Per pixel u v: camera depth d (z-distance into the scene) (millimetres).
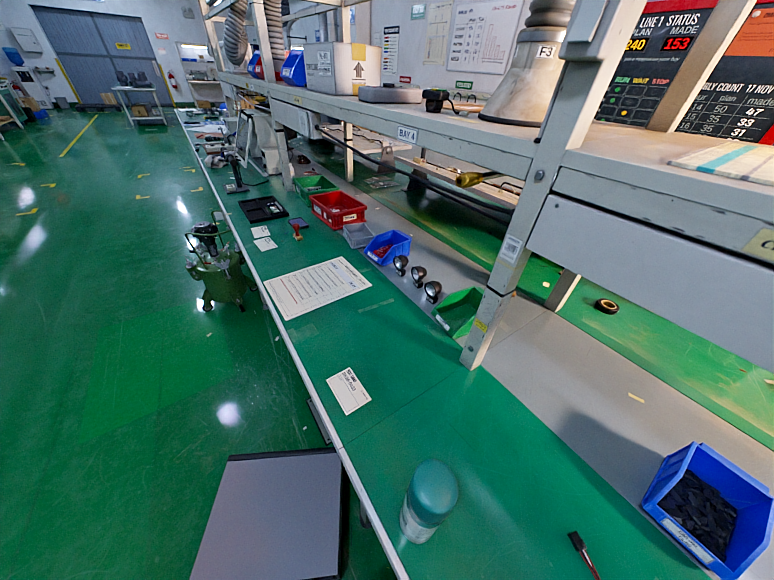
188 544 967
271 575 807
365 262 1024
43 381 1415
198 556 831
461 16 3120
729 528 437
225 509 921
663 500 462
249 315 1857
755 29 1614
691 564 416
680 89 508
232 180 1657
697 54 480
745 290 265
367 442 530
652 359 727
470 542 424
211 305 1859
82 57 8096
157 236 2613
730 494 468
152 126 6697
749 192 247
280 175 1780
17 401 1329
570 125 341
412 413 579
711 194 265
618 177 320
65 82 8004
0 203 2997
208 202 3295
